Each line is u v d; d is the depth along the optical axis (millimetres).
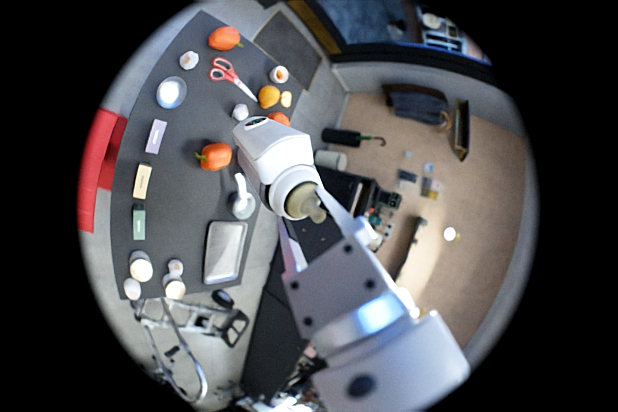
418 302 1547
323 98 1976
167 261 409
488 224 1204
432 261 1548
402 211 1808
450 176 1522
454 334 1177
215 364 1699
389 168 1932
